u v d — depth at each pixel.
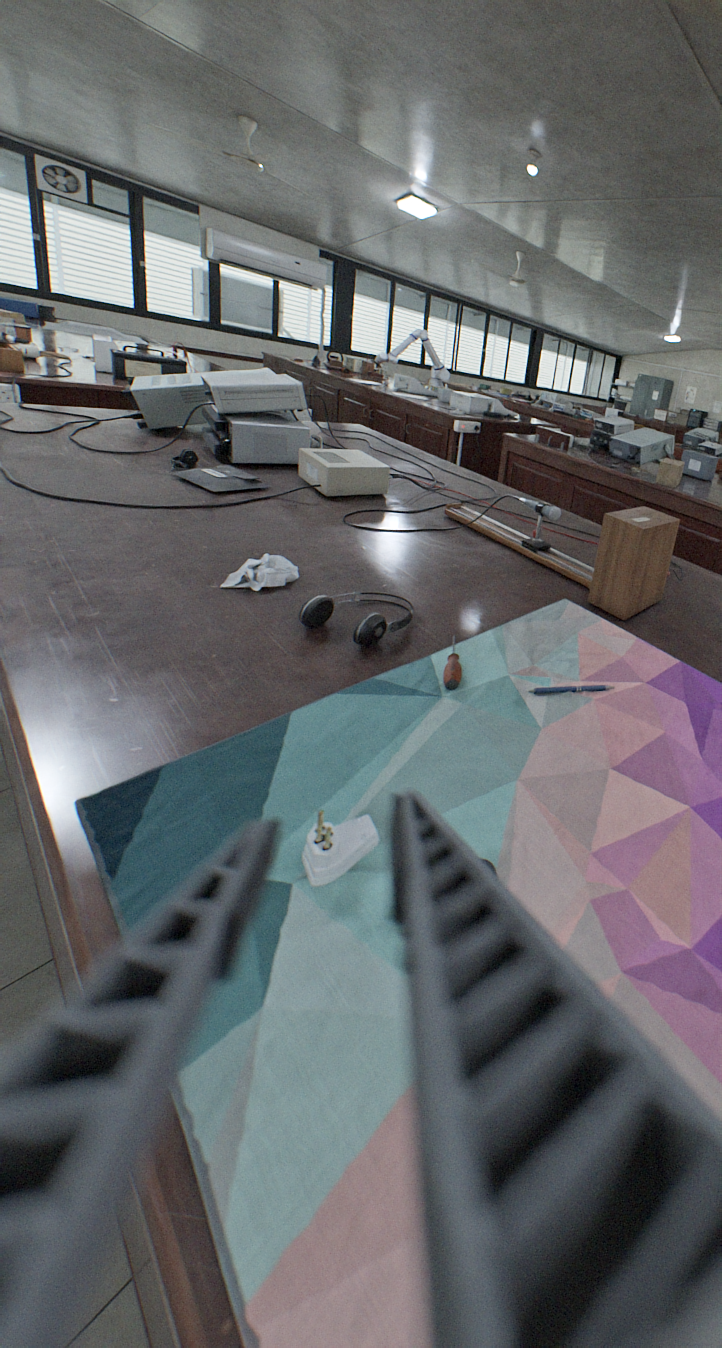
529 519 1.512
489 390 7.861
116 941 0.337
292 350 6.238
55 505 0.923
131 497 1.031
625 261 5.589
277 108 3.538
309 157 4.155
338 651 0.692
